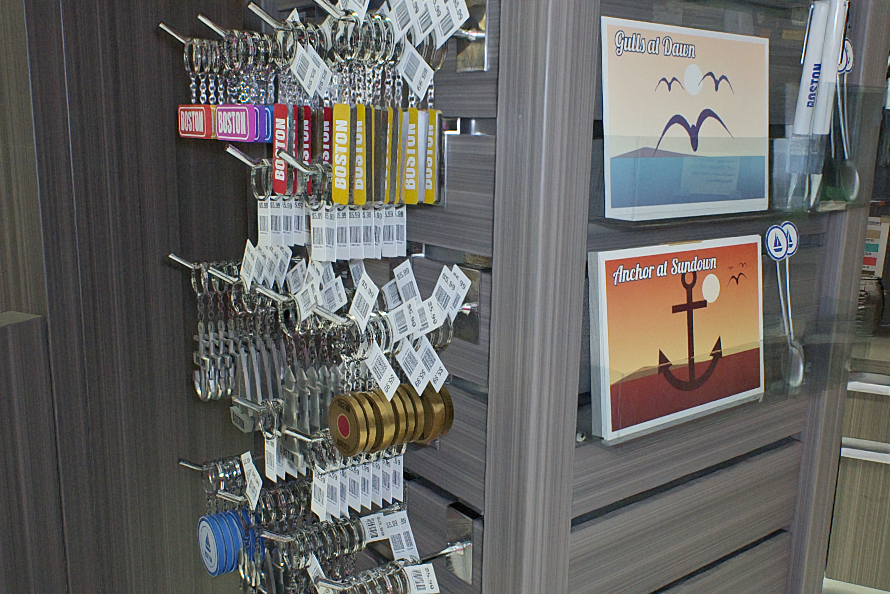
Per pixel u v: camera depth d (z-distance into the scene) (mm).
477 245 479
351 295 511
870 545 1889
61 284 612
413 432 472
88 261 633
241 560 595
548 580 473
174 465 744
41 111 582
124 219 661
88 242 631
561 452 460
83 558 659
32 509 610
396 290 514
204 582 800
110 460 674
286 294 495
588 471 497
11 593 601
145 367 699
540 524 460
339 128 425
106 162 639
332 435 466
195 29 712
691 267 500
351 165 422
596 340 461
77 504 648
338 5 453
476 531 509
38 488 613
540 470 453
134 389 690
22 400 592
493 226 466
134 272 677
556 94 411
